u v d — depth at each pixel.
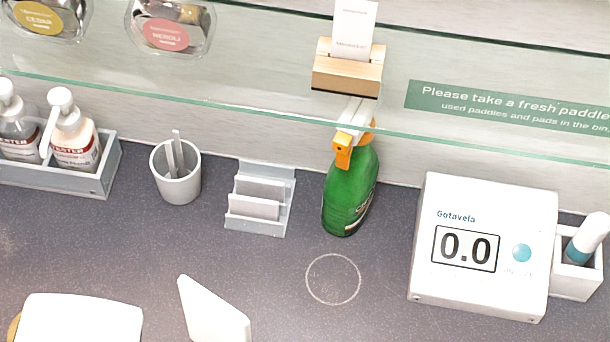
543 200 0.932
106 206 0.997
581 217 1.008
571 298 0.947
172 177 0.977
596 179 0.947
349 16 0.686
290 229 0.988
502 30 0.773
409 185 1.019
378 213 1.002
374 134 0.946
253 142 1.004
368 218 0.998
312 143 0.984
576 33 0.761
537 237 0.920
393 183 1.021
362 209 0.945
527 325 0.935
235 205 0.951
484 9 0.754
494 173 0.971
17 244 0.969
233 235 0.982
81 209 0.994
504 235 0.922
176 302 0.937
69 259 0.961
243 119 0.966
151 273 0.954
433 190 0.934
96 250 0.967
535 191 0.937
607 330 0.936
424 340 0.922
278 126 0.966
